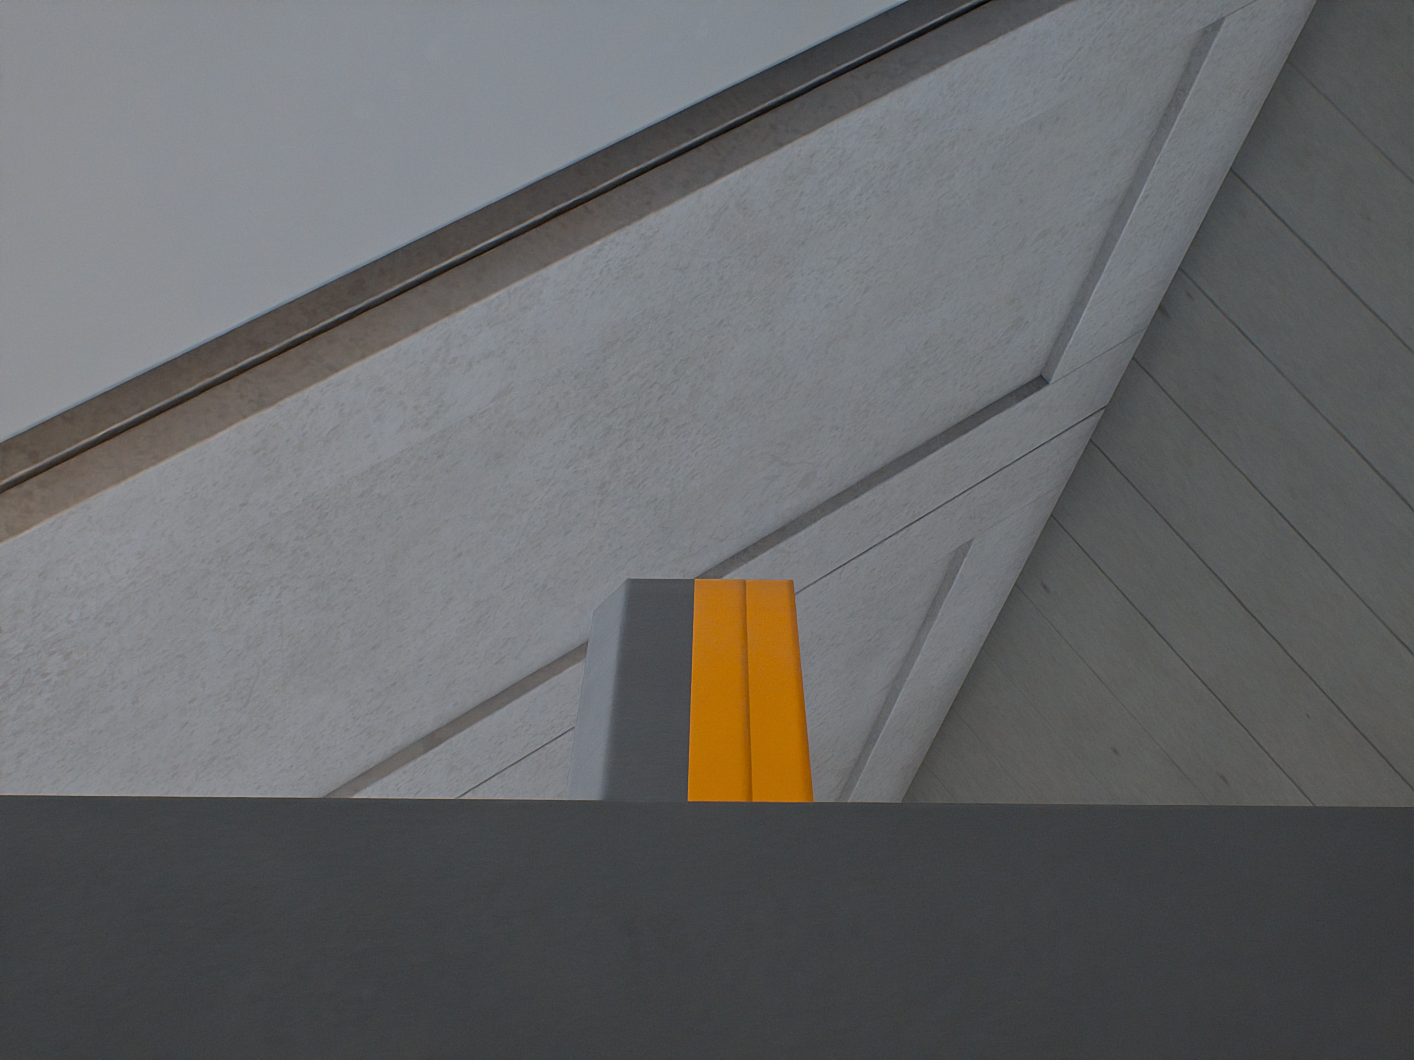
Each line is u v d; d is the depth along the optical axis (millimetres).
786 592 157
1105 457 1583
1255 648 1552
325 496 1010
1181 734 1654
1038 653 1742
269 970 86
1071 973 86
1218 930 89
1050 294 1357
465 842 94
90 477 888
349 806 96
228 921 89
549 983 86
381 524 1059
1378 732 1497
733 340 1144
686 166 1003
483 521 1120
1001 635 1768
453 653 1210
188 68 766
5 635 916
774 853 93
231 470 930
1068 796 1794
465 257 965
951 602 1641
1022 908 90
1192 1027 84
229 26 763
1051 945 88
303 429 941
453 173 904
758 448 1259
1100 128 1229
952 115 1092
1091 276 1368
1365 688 1489
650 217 988
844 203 1089
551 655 1292
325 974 86
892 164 1090
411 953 87
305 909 90
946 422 1404
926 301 1254
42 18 709
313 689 1140
